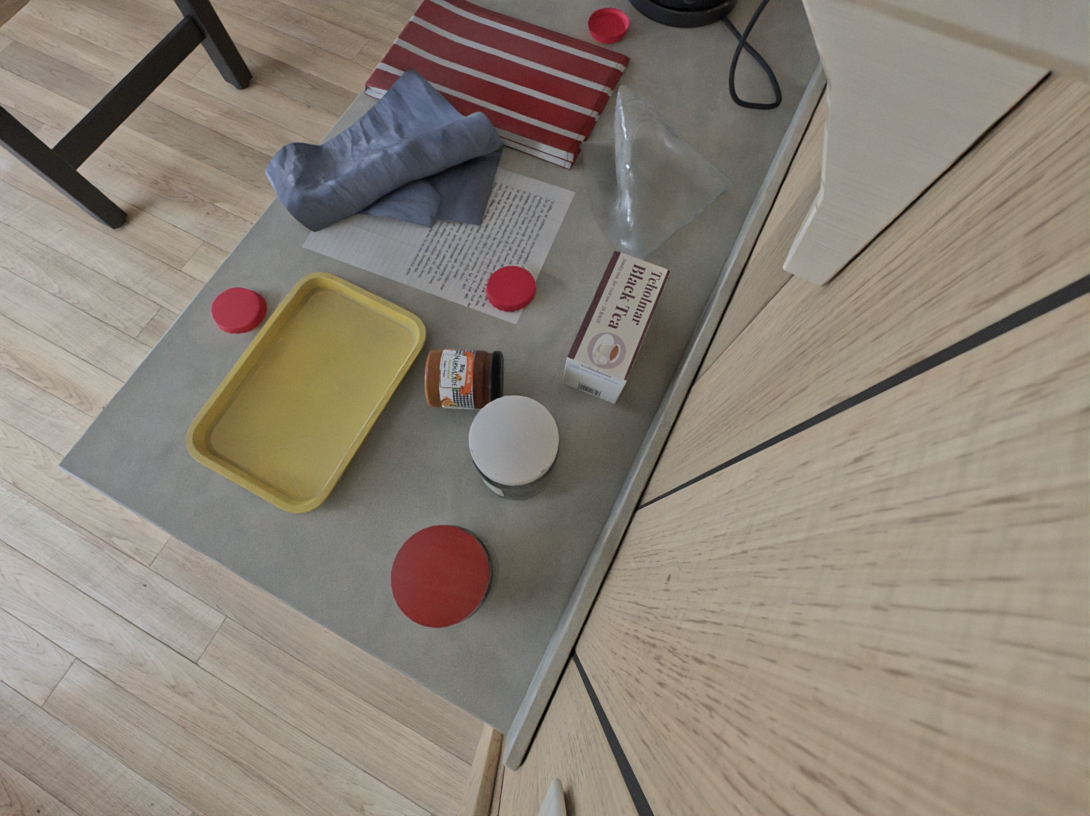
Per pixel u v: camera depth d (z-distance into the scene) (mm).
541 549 528
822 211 202
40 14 1997
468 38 738
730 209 658
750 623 151
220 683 1290
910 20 53
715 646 167
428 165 629
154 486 546
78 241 1683
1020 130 137
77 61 1924
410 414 572
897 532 107
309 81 1900
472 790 535
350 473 551
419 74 684
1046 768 61
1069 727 61
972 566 85
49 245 1678
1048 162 118
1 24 1217
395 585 404
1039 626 70
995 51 53
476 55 728
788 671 121
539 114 694
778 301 320
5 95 1872
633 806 172
